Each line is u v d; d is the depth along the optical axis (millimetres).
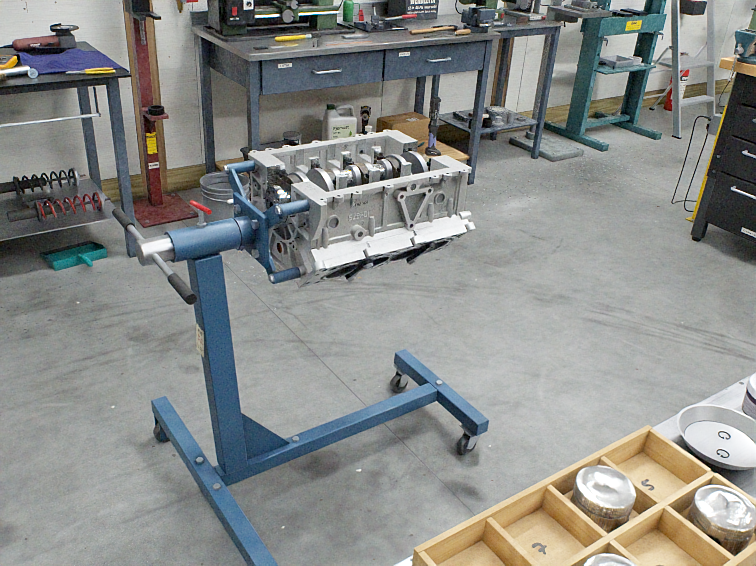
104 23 3545
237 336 2943
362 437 2469
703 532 985
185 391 2624
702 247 3921
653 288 3493
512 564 944
